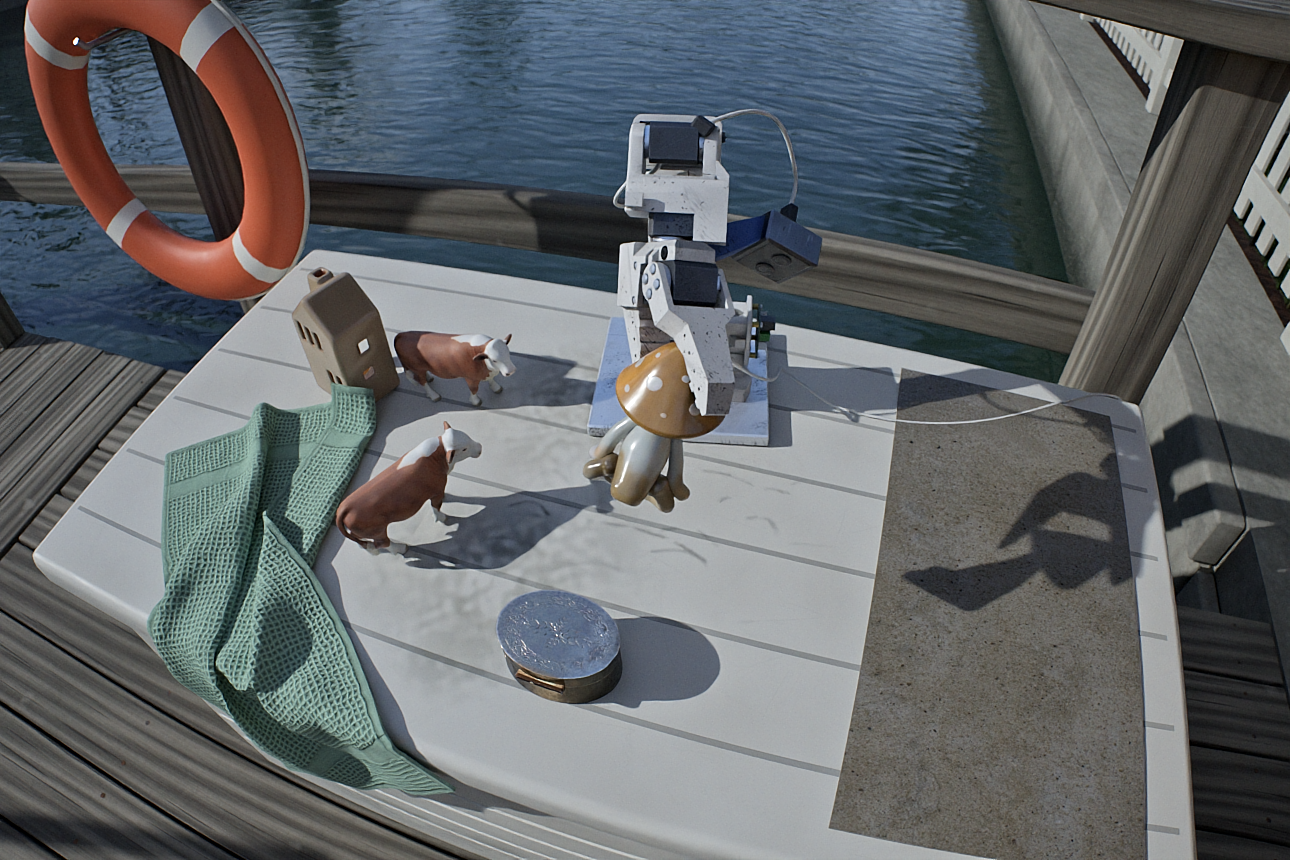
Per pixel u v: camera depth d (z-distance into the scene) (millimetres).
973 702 506
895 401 730
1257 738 975
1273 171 1920
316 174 1118
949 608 563
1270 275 1972
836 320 2654
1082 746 474
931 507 634
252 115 815
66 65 842
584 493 654
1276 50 495
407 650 548
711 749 495
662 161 422
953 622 554
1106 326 782
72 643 1131
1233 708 1017
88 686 1075
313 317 650
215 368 784
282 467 674
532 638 509
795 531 623
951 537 611
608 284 2815
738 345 683
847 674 531
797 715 511
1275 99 538
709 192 416
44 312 2886
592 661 497
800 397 735
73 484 1402
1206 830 899
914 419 708
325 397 745
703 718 511
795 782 476
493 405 732
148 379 1640
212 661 530
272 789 984
